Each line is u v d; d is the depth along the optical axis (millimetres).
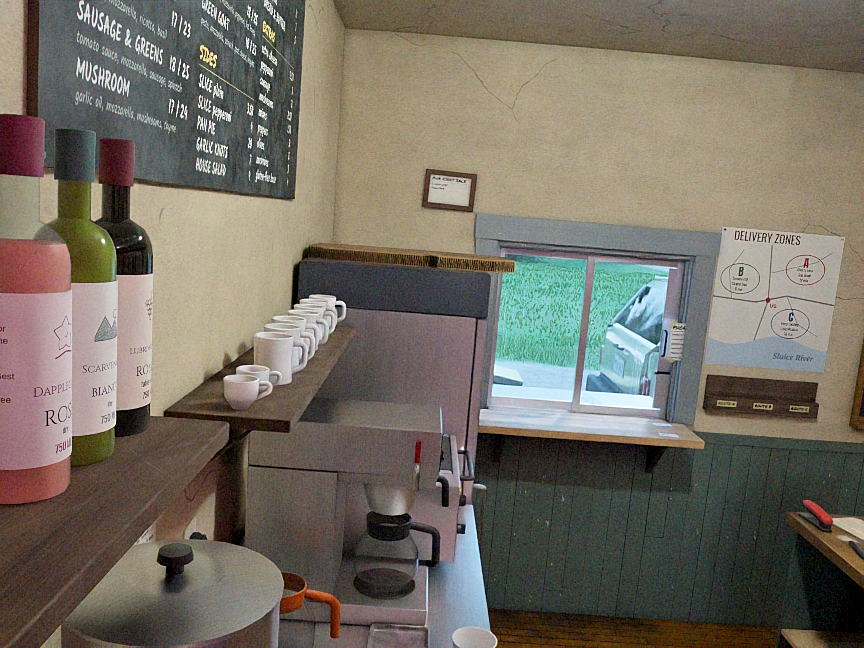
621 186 3262
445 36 3169
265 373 1375
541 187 3263
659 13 2590
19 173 556
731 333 3356
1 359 555
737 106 3209
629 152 3240
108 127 938
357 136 3233
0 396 559
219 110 1410
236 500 1848
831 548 2268
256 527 1647
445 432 2449
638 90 3200
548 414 3381
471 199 3254
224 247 1567
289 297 2364
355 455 1621
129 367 751
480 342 2406
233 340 1702
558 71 3189
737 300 3334
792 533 3501
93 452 674
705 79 3192
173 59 1146
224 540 1755
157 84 1090
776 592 3547
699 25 2693
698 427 3424
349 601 1688
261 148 1775
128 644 698
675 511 3486
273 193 1949
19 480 573
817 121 3217
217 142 1415
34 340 563
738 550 3514
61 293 578
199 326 1434
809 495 3473
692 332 3338
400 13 2867
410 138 3233
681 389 3377
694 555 3518
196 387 1445
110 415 688
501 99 3208
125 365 748
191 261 1355
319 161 2755
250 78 1620
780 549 3513
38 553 502
